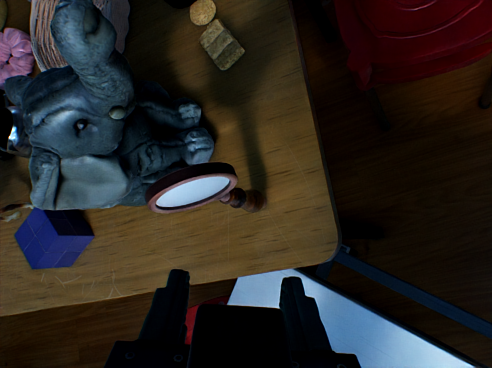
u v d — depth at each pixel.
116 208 0.583
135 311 1.449
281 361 0.118
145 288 0.540
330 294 0.521
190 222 0.524
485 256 1.006
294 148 0.475
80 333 1.548
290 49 0.496
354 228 0.743
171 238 0.533
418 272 1.067
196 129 0.508
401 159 1.126
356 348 0.498
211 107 0.535
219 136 0.523
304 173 0.465
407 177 1.112
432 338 0.494
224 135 0.520
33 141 0.378
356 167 1.178
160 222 0.545
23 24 0.746
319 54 1.279
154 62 0.591
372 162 1.160
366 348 0.493
